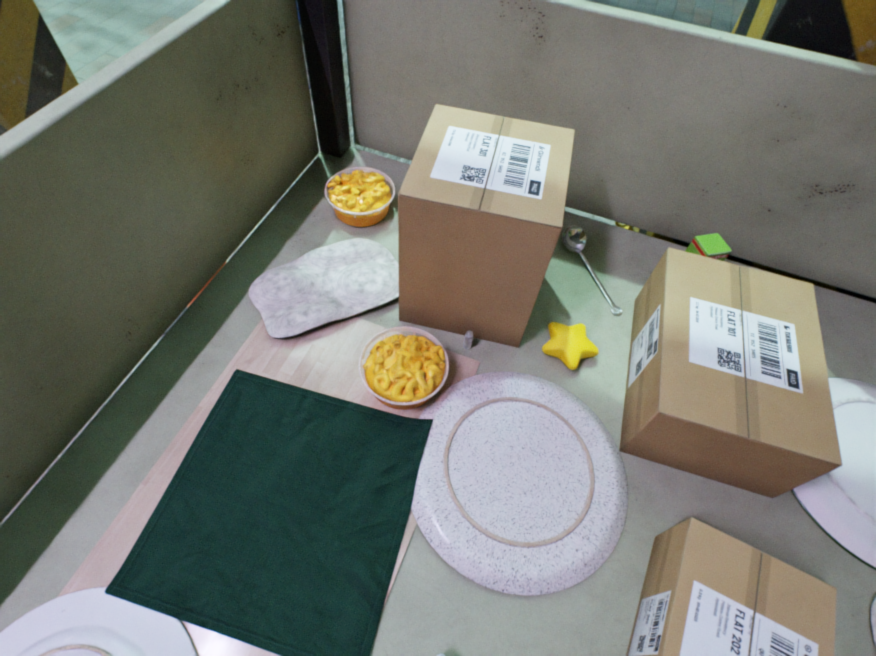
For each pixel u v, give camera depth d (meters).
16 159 0.442
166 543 0.553
